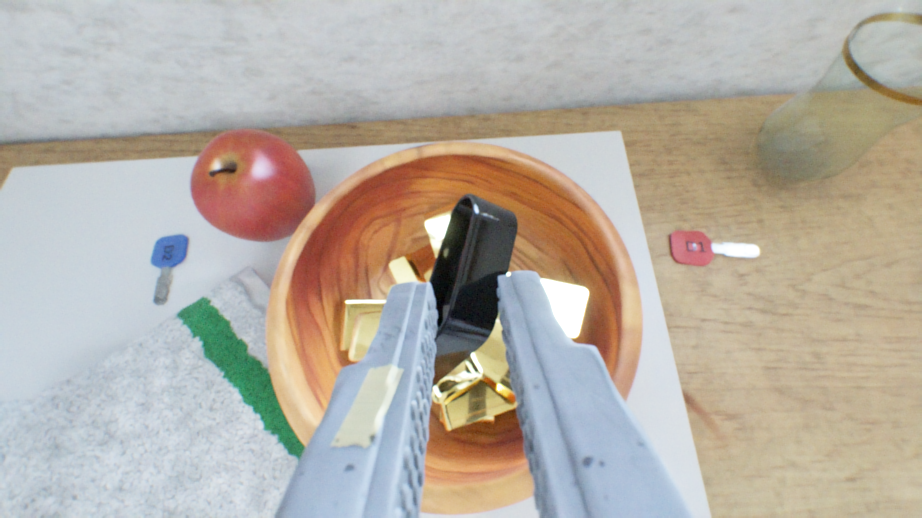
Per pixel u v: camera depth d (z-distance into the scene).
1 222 0.259
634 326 0.139
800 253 0.210
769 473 0.171
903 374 0.183
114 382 0.175
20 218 0.259
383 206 0.200
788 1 0.204
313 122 0.288
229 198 0.182
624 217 0.225
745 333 0.195
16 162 0.282
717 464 0.174
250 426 0.171
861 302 0.197
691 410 0.183
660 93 0.266
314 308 0.179
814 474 0.170
